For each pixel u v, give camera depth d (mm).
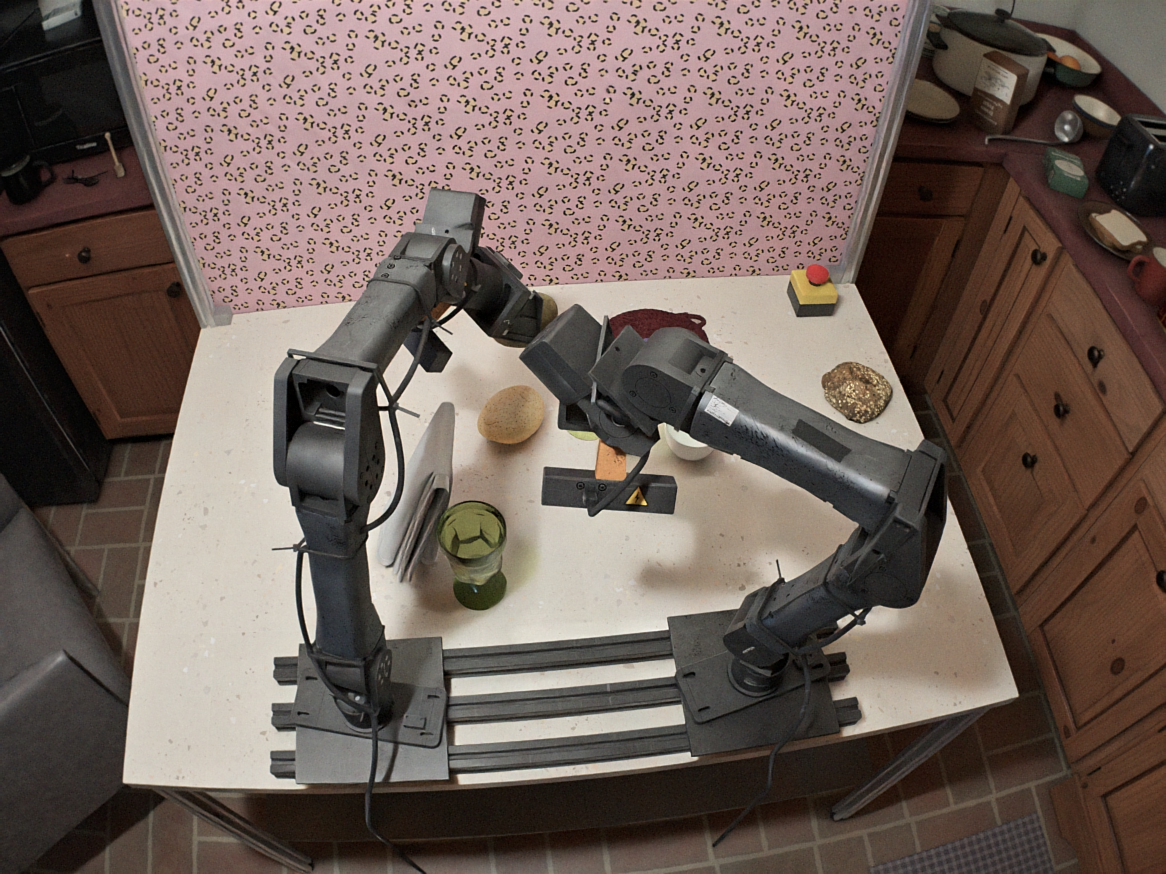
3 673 1236
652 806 1445
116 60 942
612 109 1185
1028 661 1865
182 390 1951
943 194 1767
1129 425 1372
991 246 1841
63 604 1404
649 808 1443
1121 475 1430
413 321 789
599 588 1098
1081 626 1549
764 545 1145
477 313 1005
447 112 1152
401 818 1408
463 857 1570
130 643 1812
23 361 1651
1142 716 1320
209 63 1009
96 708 1155
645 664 1032
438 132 1178
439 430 971
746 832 1621
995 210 1842
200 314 1347
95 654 1354
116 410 1975
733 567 1123
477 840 1596
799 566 1126
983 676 1021
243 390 1289
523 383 1314
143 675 976
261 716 959
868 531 649
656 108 1191
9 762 1025
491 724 975
